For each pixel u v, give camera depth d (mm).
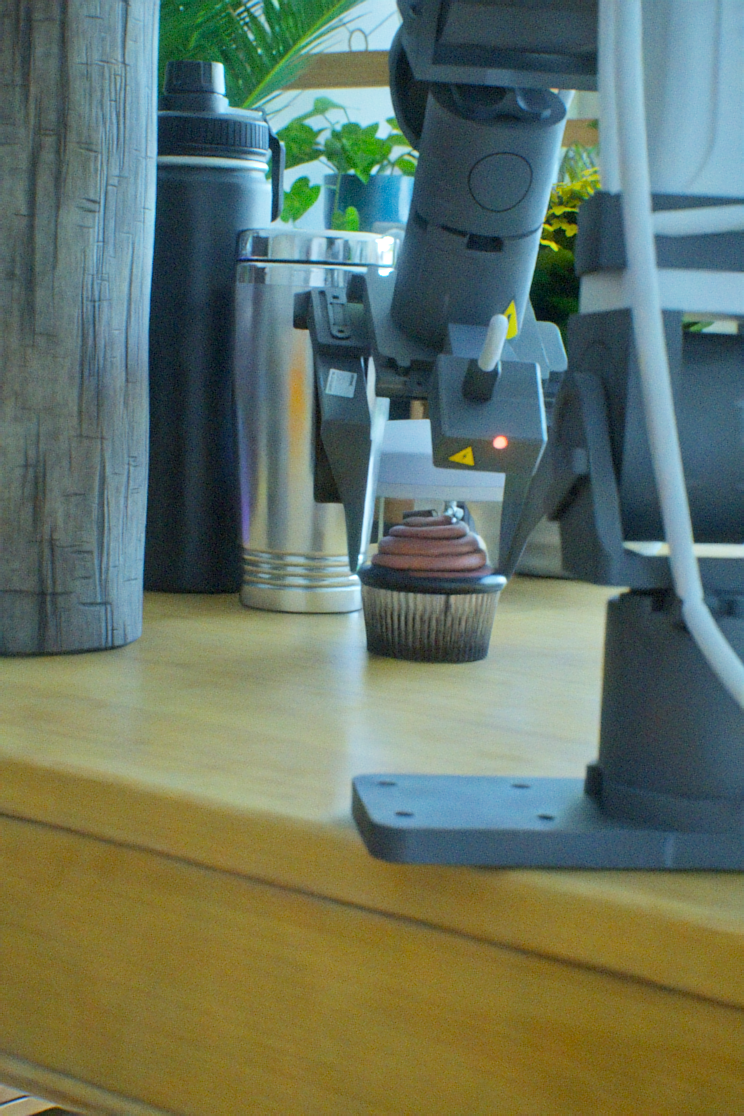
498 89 889
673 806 607
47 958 727
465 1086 620
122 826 693
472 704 853
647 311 555
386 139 3063
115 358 934
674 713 609
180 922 687
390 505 2794
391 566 955
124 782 693
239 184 1126
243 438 1087
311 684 881
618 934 578
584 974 593
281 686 873
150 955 696
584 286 656
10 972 738
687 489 620
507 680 914
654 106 624
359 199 3017
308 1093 657
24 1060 735
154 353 1132
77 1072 720
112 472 937
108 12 911
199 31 2373
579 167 3094
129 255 938
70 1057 722
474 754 754
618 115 543
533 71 876
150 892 695
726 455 619
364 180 2970
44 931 727
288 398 1068
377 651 965
